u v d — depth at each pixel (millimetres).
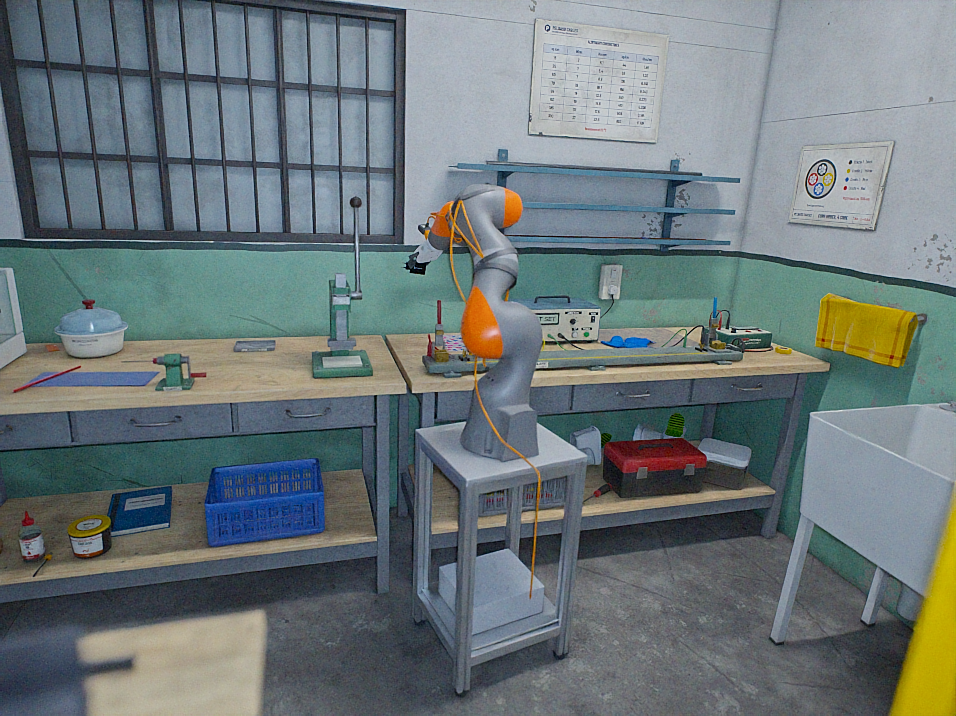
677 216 2909
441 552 2585
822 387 2599
